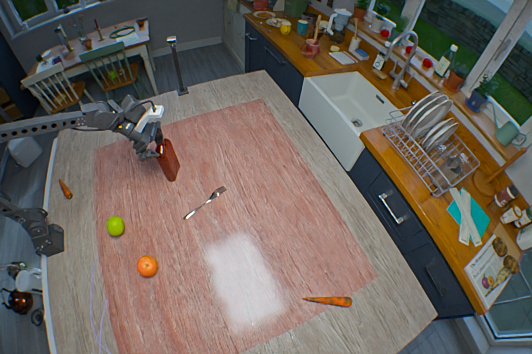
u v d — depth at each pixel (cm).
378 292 68.4
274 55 152.9
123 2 210.8
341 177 94.3
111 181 83.3
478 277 62.8
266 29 158.5
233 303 64.0
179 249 71.8
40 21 175.7
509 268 60.4
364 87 141.6
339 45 153.6
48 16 177.1
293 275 70.6
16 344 85.6
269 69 177.7
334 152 128.2
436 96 84.4
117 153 91.4
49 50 174.0
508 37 70.7
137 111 60.6
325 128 128.9
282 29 150.5
